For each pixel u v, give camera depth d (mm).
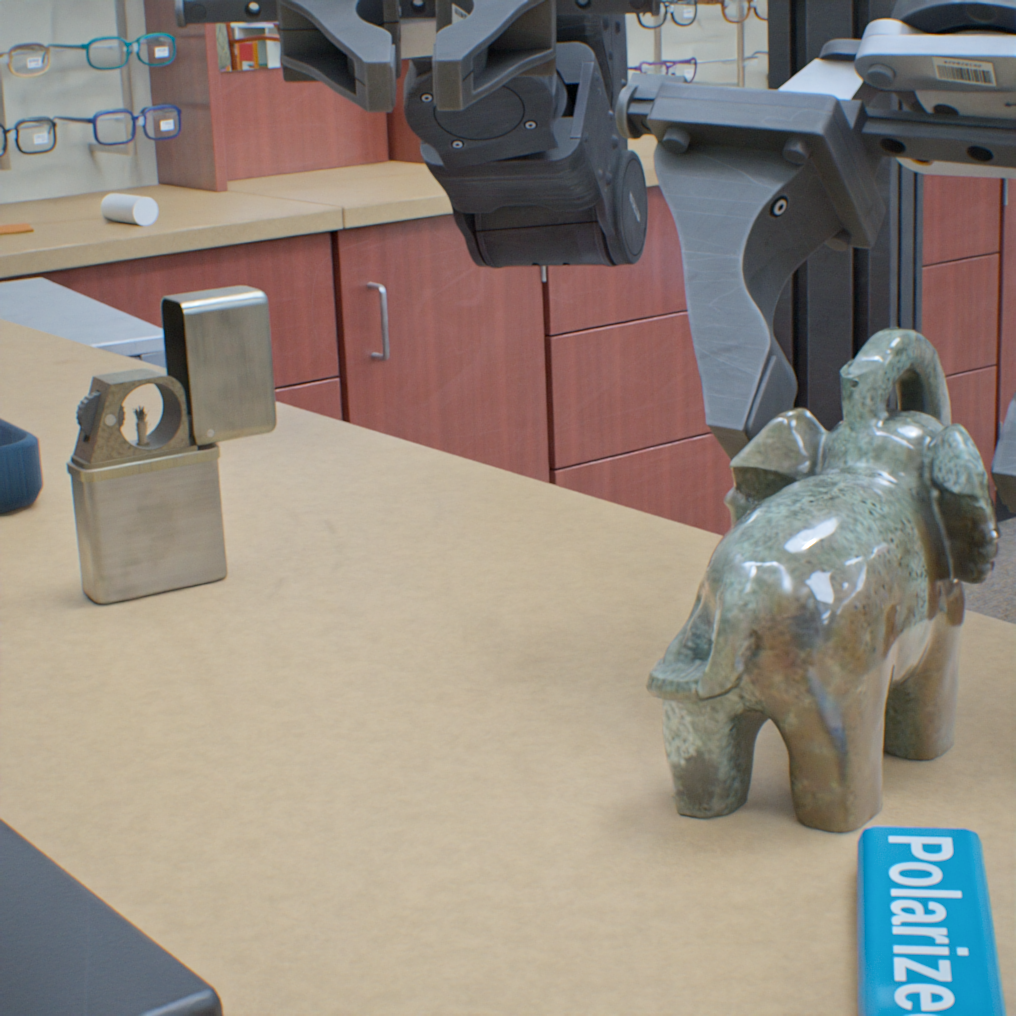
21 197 2795
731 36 3548
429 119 864
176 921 347
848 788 367
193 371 516
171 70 2820
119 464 511
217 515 529
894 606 371
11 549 571
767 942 331
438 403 2752
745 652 360
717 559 369
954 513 388
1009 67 408
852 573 364
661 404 3006
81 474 508
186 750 422
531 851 368
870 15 899
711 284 424
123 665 474
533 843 371
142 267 2437
